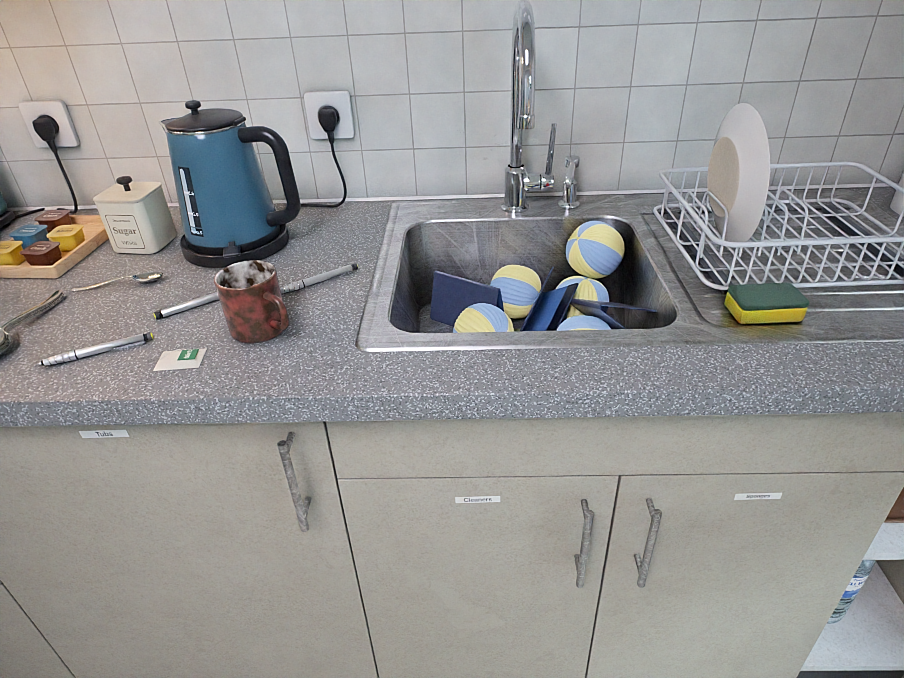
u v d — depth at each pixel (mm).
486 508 893
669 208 1142
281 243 1051
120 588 1022
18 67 1094
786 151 1159
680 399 717
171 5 1034
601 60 1073
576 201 1158
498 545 942
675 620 1052
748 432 799
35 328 872
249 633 1096
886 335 778
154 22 1049
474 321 992
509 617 1054
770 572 970
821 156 1163
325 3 1029
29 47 1075
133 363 792
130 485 876
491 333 816
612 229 1071
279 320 825
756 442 810
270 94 1114
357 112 1130
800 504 878
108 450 836
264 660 1149
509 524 913
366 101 1118
